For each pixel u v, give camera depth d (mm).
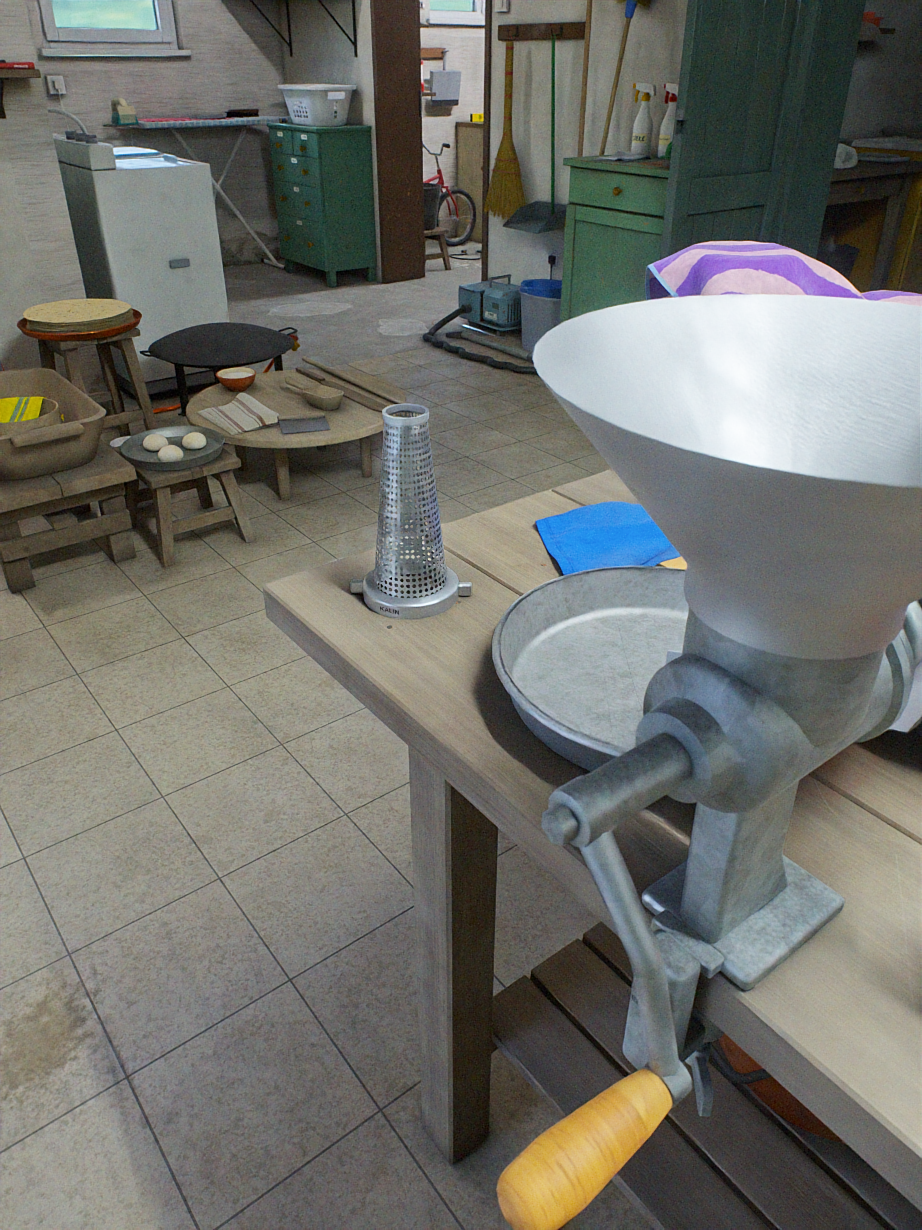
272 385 3047
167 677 2032
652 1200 920
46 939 1427
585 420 290
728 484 259
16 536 2289
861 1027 430
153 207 3340
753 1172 943
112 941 1425
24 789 1719
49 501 2284
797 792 568
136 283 3414
